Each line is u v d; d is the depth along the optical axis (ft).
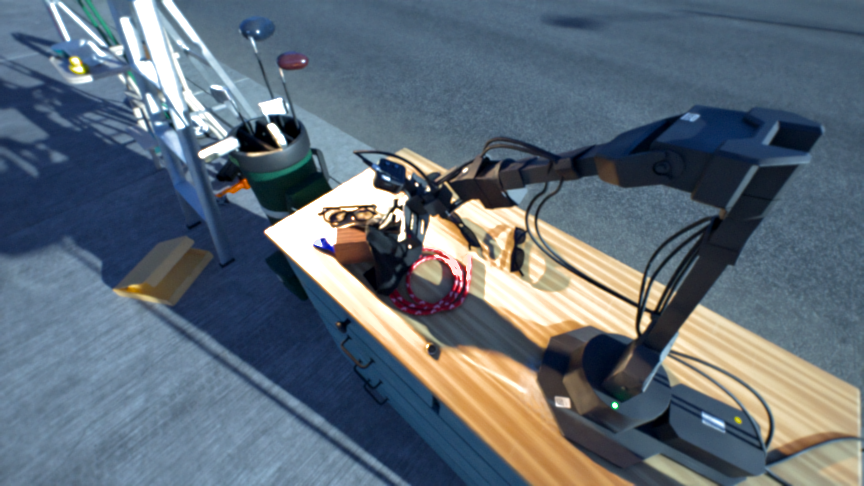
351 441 3.937
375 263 2.062
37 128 8.592
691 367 1.336
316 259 2.274
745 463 1.357
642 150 0.906
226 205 6.693
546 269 2.238
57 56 5.447
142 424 4.034
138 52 4.359
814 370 1.796
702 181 0.739
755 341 1.905
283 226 2.482
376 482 3.675
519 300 2.072
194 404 4.191
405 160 1.422
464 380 1.740
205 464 3.769
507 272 2.217
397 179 1.620
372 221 2.083
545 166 1.157
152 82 3.990
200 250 5.677
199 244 5.986
